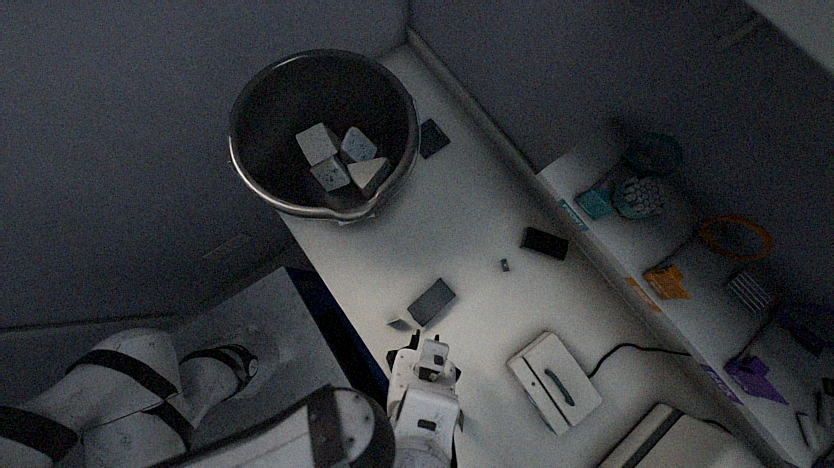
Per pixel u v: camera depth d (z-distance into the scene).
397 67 0.831
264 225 1.210
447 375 0.431
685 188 0.434
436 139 0.777
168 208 0.805
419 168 0.759
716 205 0.412
